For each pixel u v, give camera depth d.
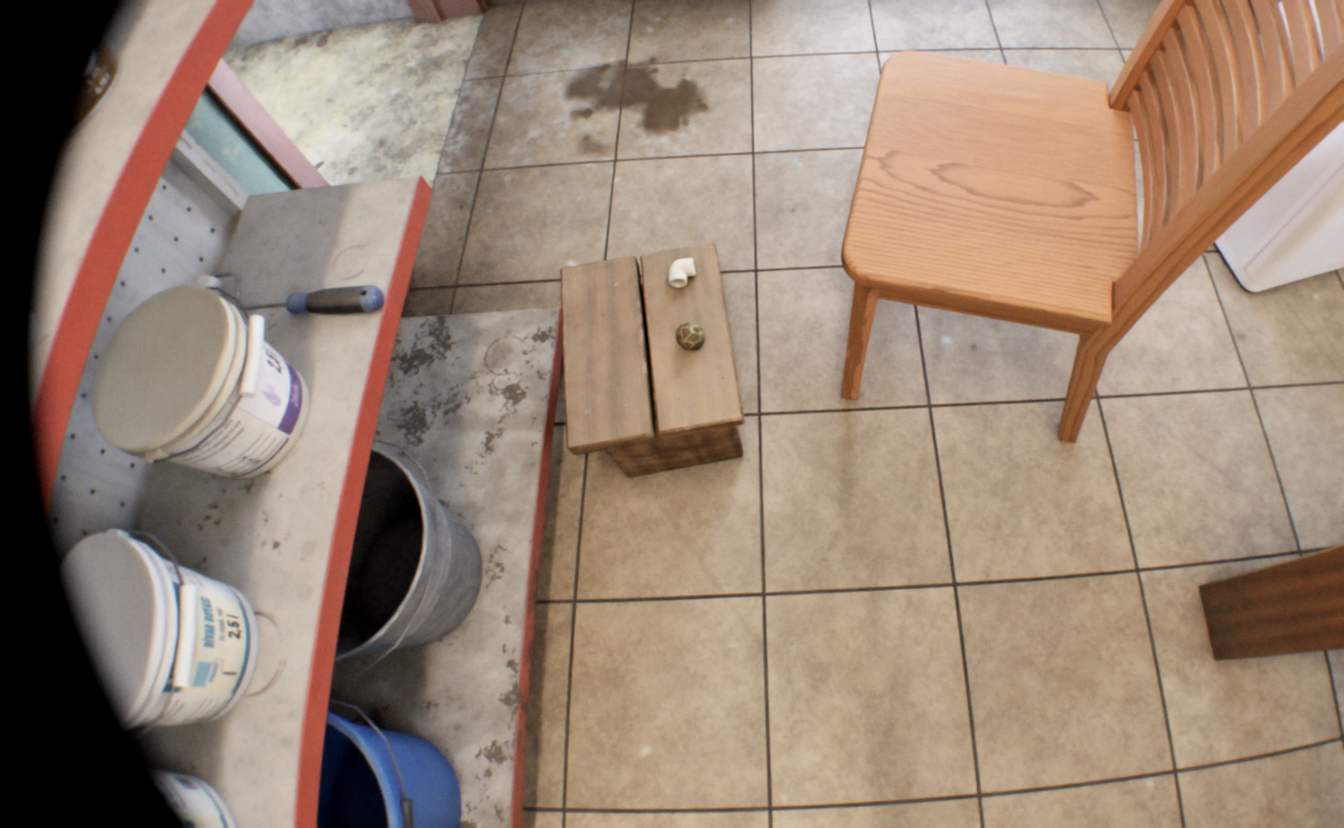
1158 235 0.739
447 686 0.951
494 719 0.931
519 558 1.034
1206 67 0.752
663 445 1.108
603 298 1.051
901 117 0.975
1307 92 0.516
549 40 1.769
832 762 1.021
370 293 0.775
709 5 1.810
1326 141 1.066
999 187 0.921
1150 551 1.148
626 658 1.096
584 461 1.248
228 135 0.913
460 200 1.531
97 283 0.415
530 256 1.454
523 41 1.772
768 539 1.177
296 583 0.652
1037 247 0.871
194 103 0.510
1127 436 1.242
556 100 1.664
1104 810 0.972
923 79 1.008
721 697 1.067
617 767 1.022
